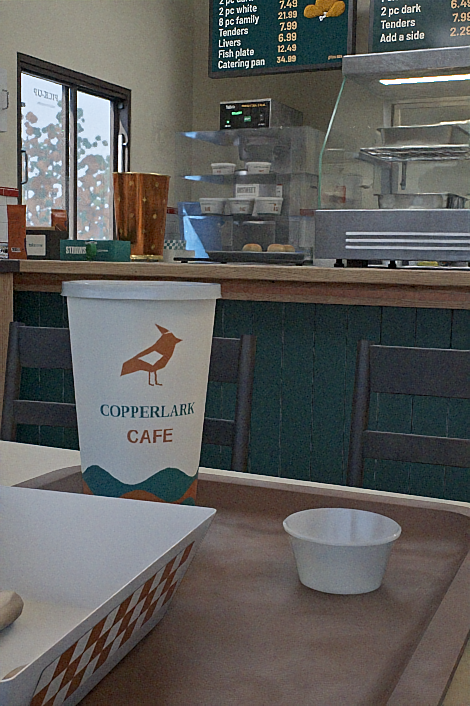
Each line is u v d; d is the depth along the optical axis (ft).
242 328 9.349
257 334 9.281
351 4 15.184
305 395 9.110
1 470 2.322
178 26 17.836
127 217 10.740
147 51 16.847
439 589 1.480
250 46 16.029
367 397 3.712
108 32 15.651
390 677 1.161
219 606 1.425
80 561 1.421
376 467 8.852
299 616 1.391
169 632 1.322
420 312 8.531
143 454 1.629
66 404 4.219
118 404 1.613
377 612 1.414
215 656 1.246
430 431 8.588
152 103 17.127
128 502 1.428
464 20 14.482
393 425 8.740
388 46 15.043
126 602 1.091
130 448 1.625
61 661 0.939
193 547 1.333
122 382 1.603
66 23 14.559
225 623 1.359
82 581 1.411
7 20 13.272
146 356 1.595
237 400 3.846
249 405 3.844
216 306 9.457
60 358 4.258
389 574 1.587
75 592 1.409
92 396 1.635
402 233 8.403
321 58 15.486
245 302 9.308
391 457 3.669
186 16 18.101
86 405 1.652
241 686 1.160
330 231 8.709
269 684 1.167
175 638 1.302
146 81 16.882
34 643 1.267
